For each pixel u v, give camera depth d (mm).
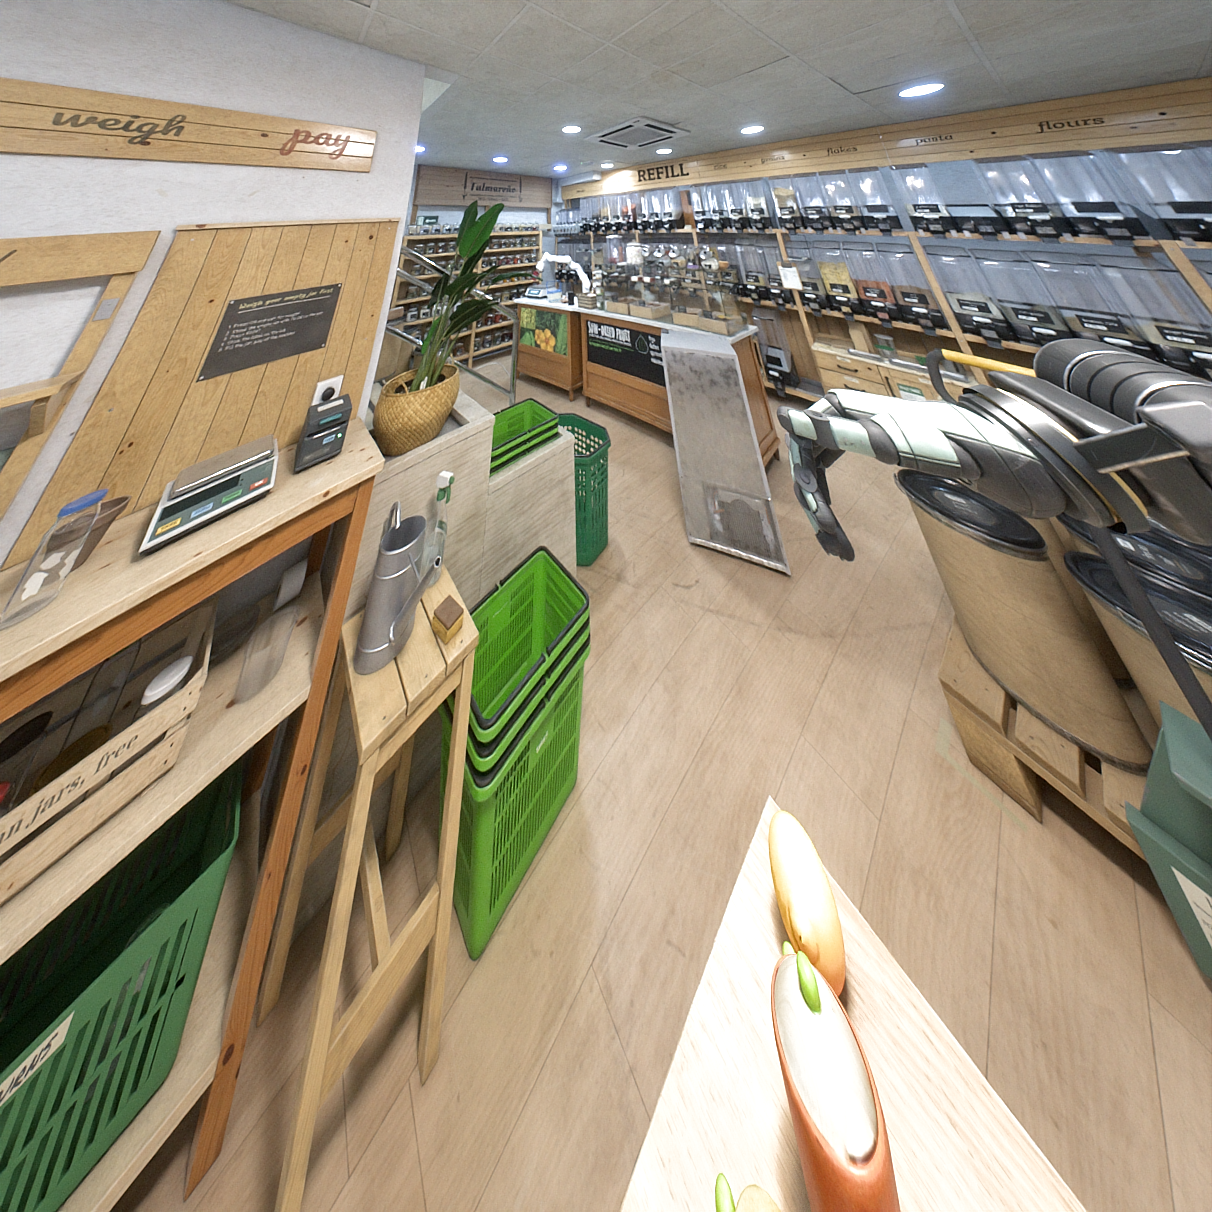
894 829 1498
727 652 1832
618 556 2191
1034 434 321
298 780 1268
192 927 1199
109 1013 1139
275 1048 1254
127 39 1674
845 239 4636
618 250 3958
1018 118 3563
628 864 1389
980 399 343
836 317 4076
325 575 1625
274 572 1605
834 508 2644
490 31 2024
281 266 1721
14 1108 1084
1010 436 323
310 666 1337
